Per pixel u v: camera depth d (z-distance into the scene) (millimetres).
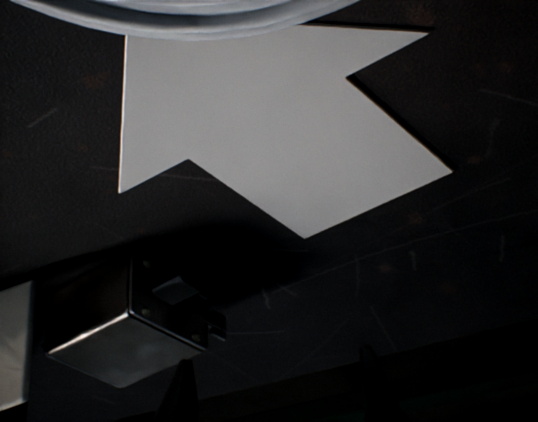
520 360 2140
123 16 305
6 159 442
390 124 432
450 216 484
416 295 533
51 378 582
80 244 489
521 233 496
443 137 442
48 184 455
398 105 426
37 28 387
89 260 499
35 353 561
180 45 394
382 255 505
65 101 416
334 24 390
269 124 429
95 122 426
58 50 396
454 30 396
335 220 480
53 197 462
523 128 439
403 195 470
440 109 428
